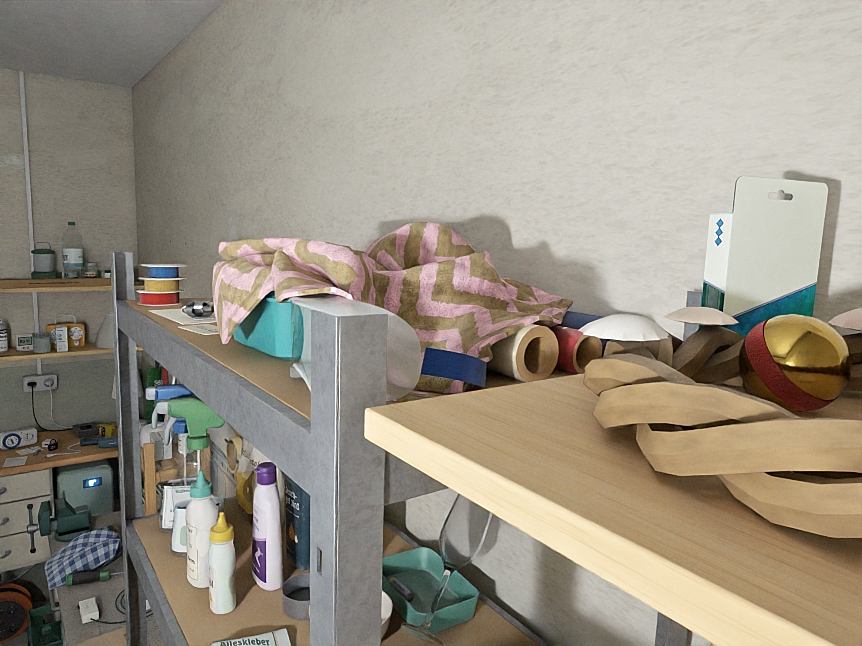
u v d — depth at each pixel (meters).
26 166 2.699
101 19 1.945
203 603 0.842
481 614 0.837
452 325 0.581
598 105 0.698
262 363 0.578
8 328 2.752
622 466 0.265
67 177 2.805
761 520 0.218
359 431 0.359
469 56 0.878
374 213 1.122
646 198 0.654
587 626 0.756
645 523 0.213
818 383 0.332
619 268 0.687
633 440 0.300
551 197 0.765
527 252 0.805
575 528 0.217
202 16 1.887
